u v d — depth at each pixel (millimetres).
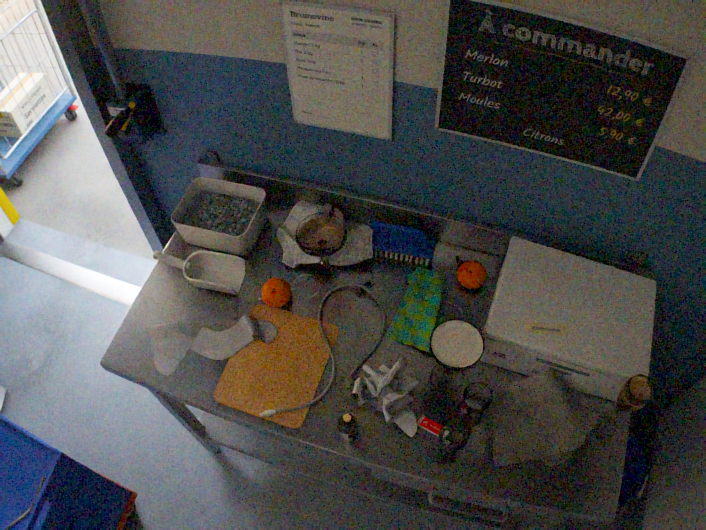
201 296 1272
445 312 1231
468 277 1234
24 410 1970
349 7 907
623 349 1015
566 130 966
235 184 1350
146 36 1106
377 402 1098
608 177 1026
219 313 1244
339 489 1815
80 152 2866
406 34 926
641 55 777
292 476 1844
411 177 1228
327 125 1167
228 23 1020
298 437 1073
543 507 968
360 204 1330
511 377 1134
